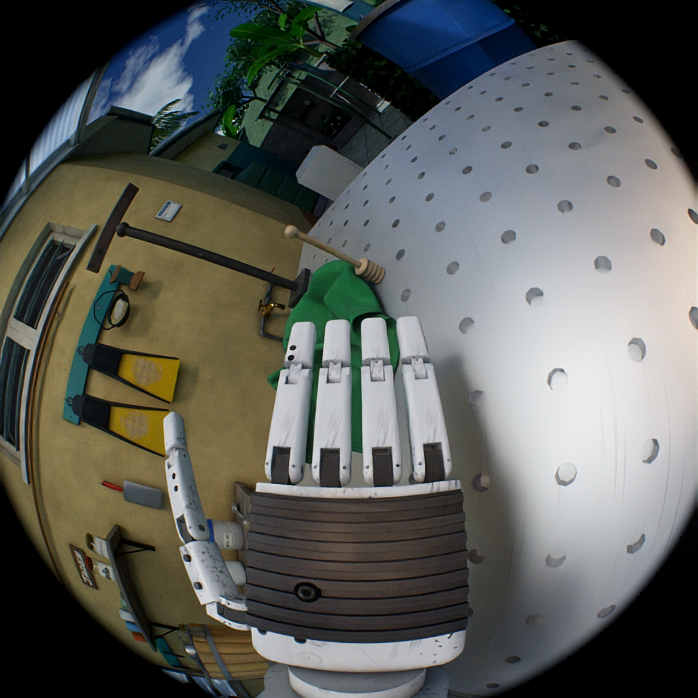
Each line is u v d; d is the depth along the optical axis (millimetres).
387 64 936
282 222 1511
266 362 1134
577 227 93
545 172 110
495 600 67
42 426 301
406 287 216
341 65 1115
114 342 681
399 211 256
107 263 696
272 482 82
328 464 87
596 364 80
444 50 248
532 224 122
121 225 237
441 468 82
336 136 3759
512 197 136
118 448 573
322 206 3311
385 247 260
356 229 333
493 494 107
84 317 585
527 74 95
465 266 167
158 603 309
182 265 979
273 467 87
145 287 829
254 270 393
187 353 902
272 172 2894
